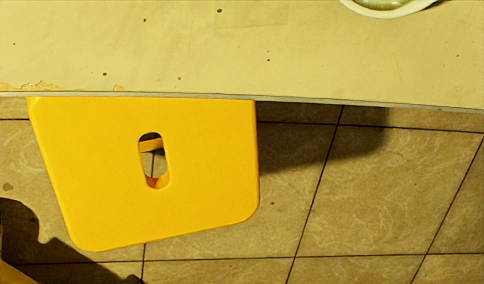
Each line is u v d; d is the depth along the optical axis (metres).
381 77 0.399
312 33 0.369
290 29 0.365
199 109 0.726
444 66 0.398
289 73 0.387
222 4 0.347
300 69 0.386
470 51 0.392
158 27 0.352
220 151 0.775
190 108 0.724
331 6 0.357
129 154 0.758
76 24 0.343
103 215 0.821
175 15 0.348
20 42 0.345
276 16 0.357
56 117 0.704
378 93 0.408
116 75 0.371
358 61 0.387
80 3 0.334
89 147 0.741
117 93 0.380
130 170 0.775
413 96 0.413
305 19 0.361
